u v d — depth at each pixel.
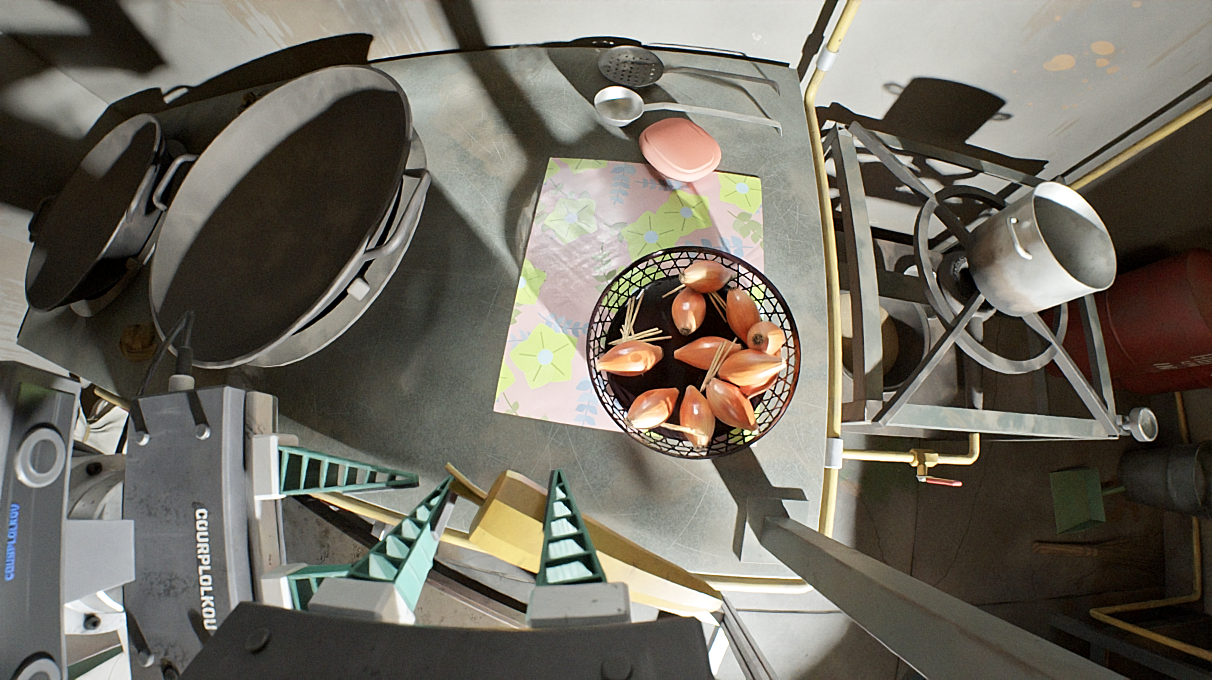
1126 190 0.558
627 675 0.056
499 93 0.609
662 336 0.463
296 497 0.565
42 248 0.570
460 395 0.465
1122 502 0.787
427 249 0.528
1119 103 0.406
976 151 0.644
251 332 0.500
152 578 0.088
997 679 0.093
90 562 0.069
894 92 0.587
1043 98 0.469
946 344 0.489
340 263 0.597
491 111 0.597
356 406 0.470
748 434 0.400
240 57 0.656
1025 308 0.448
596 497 0.421
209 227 0.557
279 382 0.489
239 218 0.596
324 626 0.067
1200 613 0.530
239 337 0.485
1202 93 0.315
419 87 0.638
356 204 0.635
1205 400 0.676
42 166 0.619
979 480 0.890
